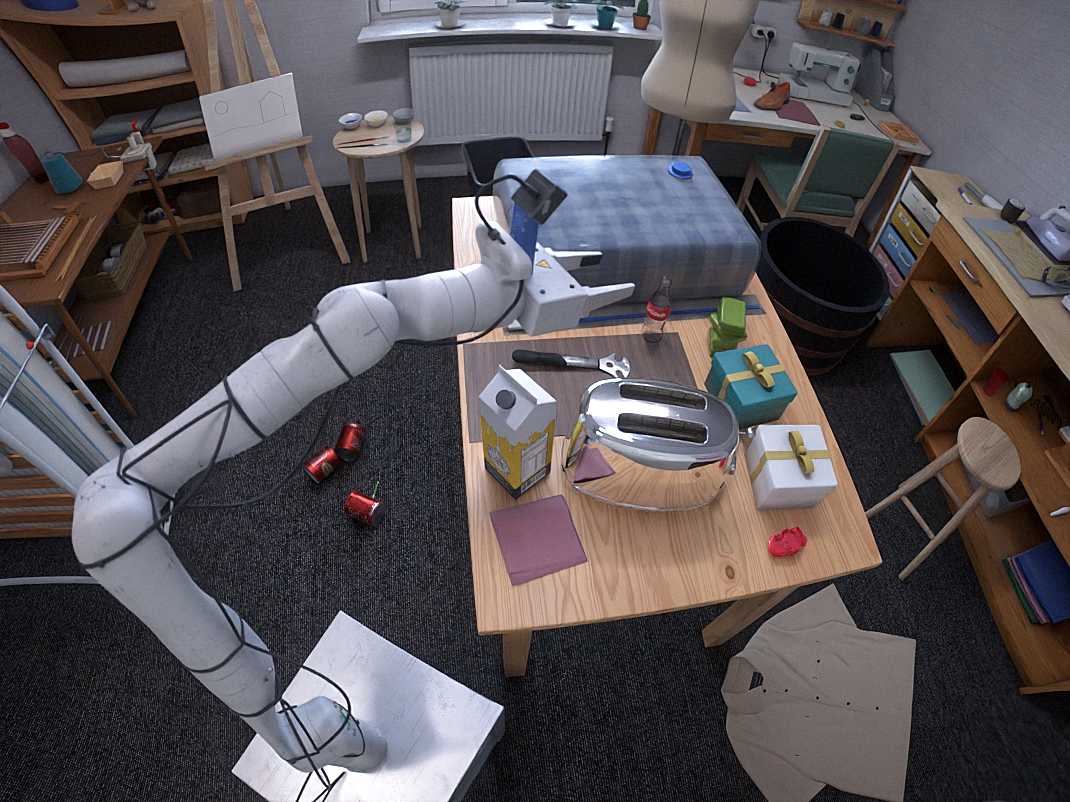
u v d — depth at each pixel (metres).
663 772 1.489
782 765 1.487
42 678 1.450
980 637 1.727
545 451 1.024
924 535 1.991
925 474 1.705
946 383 2.441
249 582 1.752
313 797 0.836
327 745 0.643
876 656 1.696
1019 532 1.913
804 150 3.249
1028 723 1.542
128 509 0.419
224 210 2.261
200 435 0.484
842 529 1.063
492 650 1.701
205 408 0.484
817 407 1.242
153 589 0.443
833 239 2.415
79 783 1.302
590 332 1.329
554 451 1.137
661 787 1.460
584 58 2.586
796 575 1.003
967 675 1.642
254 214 2.919
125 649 1.541
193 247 2.745
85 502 0.410
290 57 2.403
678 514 1.070
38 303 1.483
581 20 2.476
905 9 2.379
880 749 1.497
